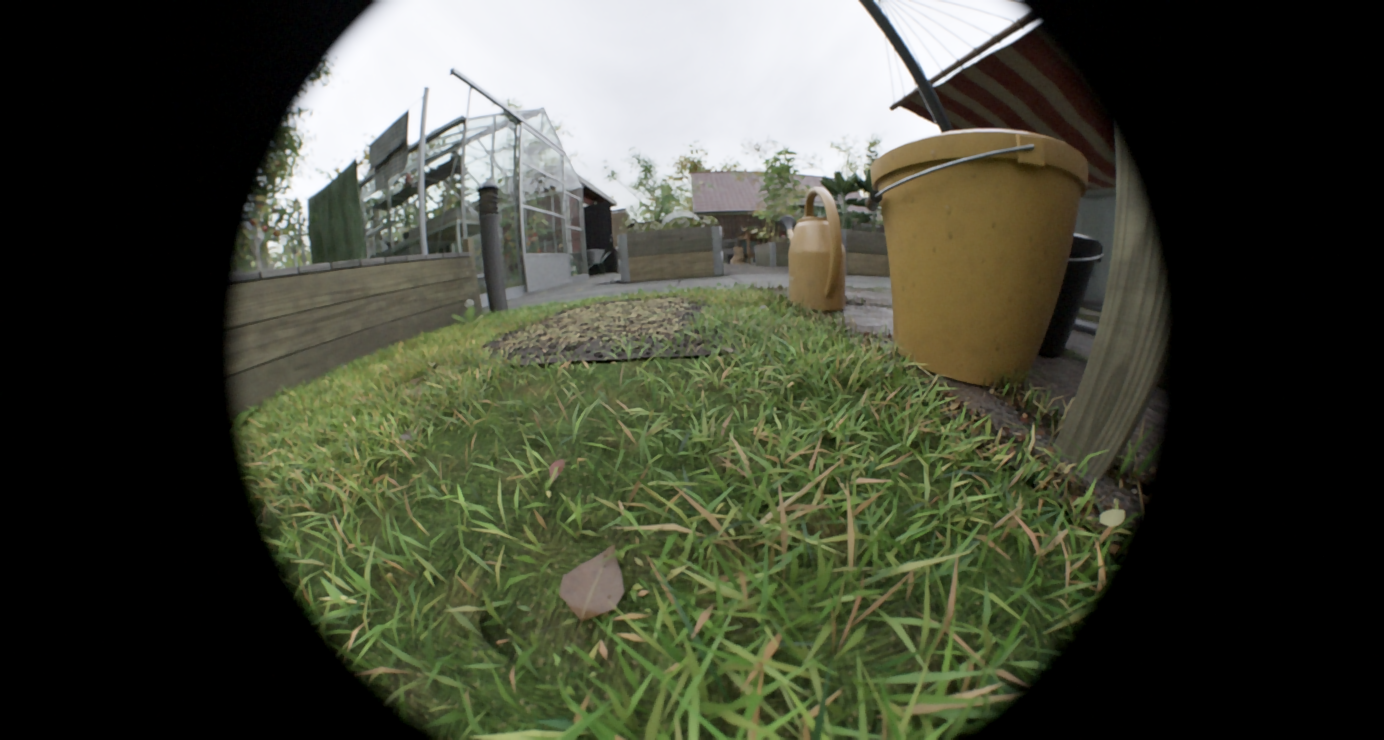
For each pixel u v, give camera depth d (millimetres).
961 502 92
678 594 77
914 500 107
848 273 2106
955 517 86
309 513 57
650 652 62
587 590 82
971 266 181
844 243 2022
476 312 1052
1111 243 1720
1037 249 127
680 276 2116
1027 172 106
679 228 2000
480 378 308
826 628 56
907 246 250
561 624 64
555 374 342
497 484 145
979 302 185
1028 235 128
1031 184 108
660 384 297
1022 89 296
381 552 65
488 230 888
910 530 87
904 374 243
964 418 167
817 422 186
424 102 898
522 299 1864
